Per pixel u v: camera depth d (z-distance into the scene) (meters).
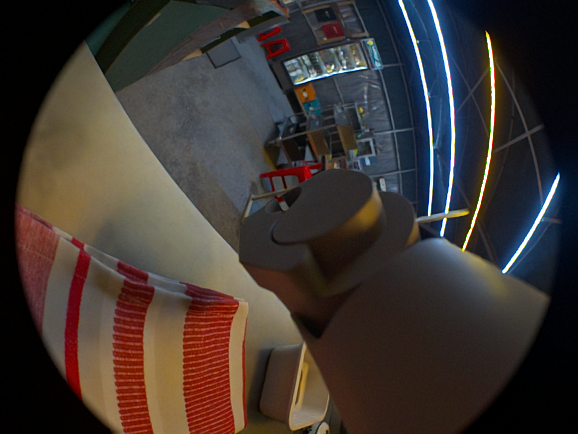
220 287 0.199
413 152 4.526
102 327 0.074
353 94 3.819
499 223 1.496
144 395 0.077
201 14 0.439
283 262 0.060
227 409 0.134
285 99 3.606
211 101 1.573
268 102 2.793
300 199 0.102
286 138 2.268
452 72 1.684
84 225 0.083
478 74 1.152
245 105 2.142
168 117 1.125
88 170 0.087
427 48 2.018
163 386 0.095
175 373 0.109
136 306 0.101
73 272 0.063
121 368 0.073
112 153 0.105
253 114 2.298
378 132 4.340
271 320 0.275
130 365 0.080
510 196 1.269
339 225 0.062
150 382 0.087
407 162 4.803
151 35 0.374
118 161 0.111
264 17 1.041
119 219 0.111
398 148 4.568
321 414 0.258
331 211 0.072
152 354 0.100
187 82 1.280
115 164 0.109
